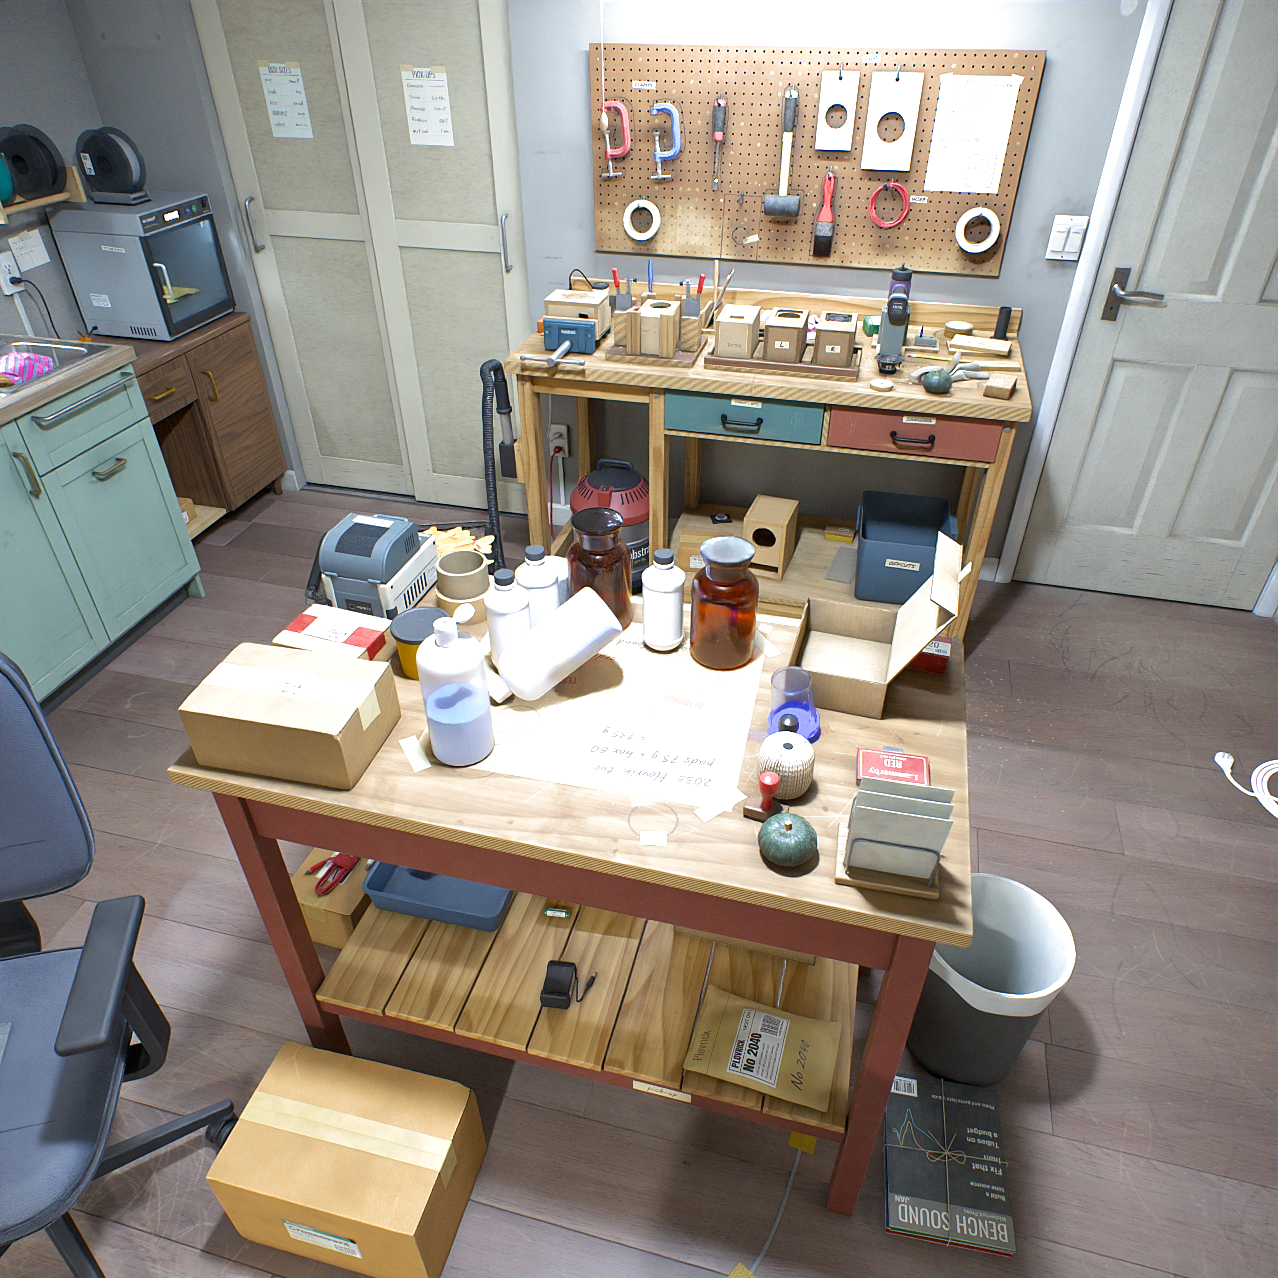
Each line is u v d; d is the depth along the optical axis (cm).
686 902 124.3
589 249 298.6
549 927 176.3
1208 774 250.4
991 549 323.5
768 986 166.1
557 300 259.0
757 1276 154.6
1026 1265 155.8
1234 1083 181.2
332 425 371.2
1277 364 267.9
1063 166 253.0
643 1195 164.8
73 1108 130.2
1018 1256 156.9
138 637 300.9
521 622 141.3
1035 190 257.9
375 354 347.6
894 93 250.0
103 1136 130.6
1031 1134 173.3
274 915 151.7
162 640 300.8
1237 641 299.7
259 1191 144.0
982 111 248.2
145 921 212.3
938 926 108.7
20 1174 122.8
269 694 127.0
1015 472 305.6
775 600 287.2
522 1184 166.3
